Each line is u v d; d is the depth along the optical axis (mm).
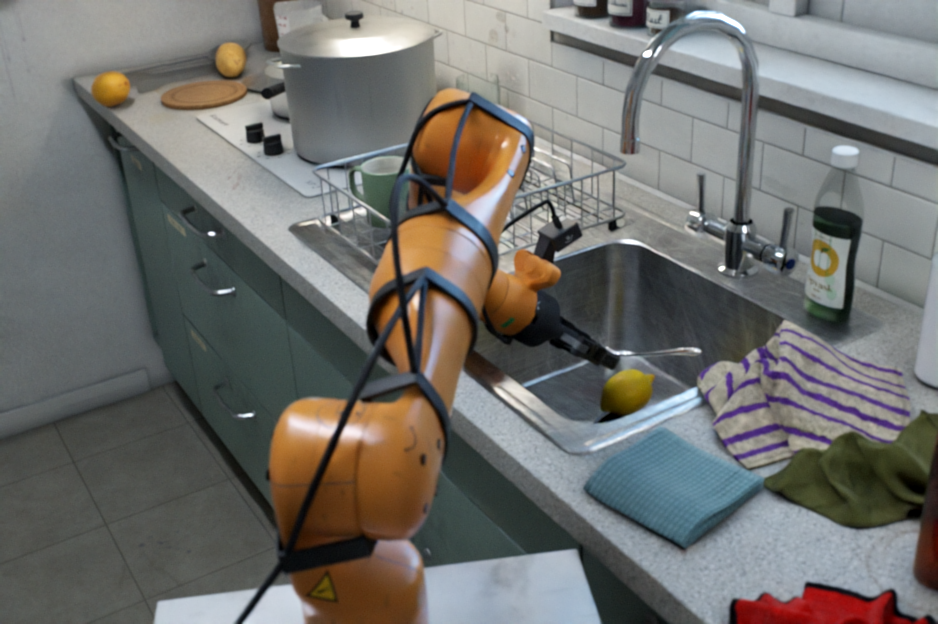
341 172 1973
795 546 1038
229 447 2530
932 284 1219
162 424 2931
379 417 720
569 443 1199
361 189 1911
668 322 1640
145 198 2537
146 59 2742
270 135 2068
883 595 950
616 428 1222
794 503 1094
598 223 1687
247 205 1872
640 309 1690
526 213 1399
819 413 1183
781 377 1198
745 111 1436
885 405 1210
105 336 2966
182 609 1044
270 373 2058
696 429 1217
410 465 705
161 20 2725
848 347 1355
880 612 922
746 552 1034
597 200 1670
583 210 1786
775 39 1632
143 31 2712
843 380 1229
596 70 1875
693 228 1578
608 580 1168
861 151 1436
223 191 1936
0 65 2569
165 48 2757
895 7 1475
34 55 2600
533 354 1657
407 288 832
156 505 2620
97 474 2744
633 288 1686
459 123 981
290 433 718
